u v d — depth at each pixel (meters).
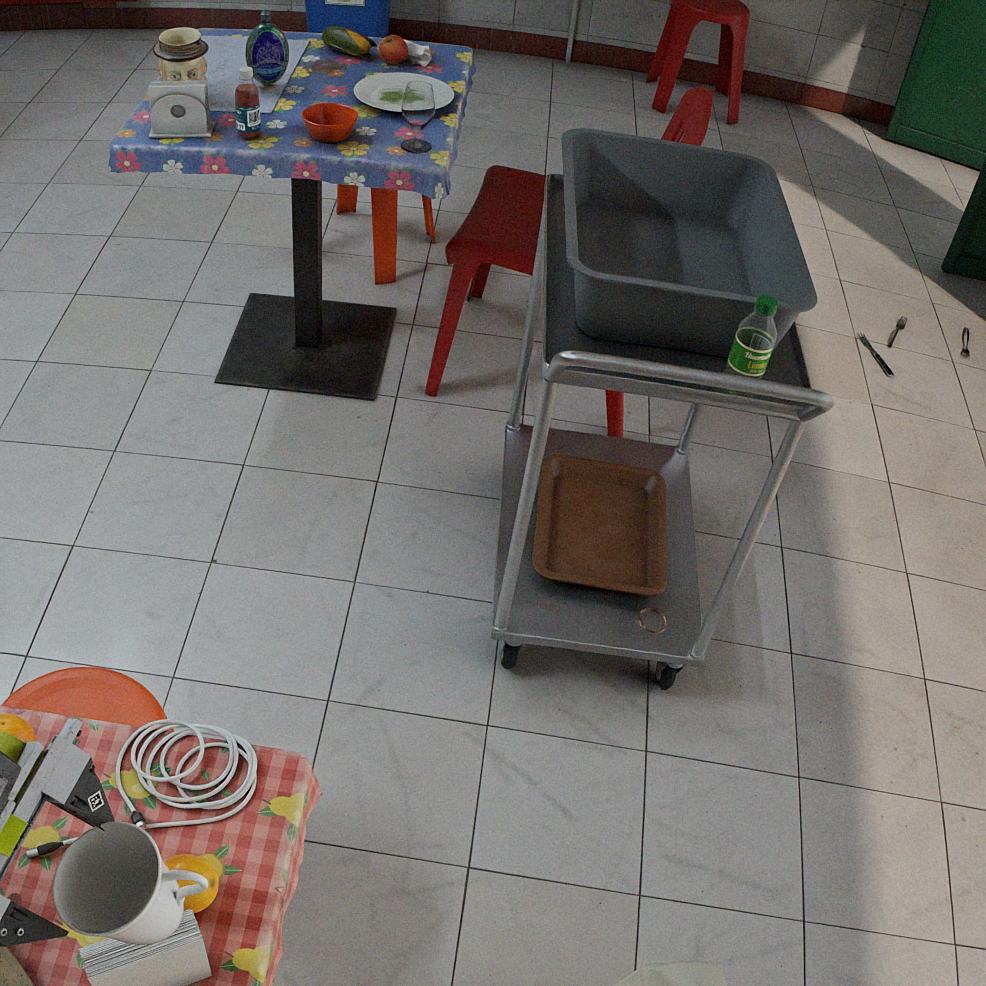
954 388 2.790
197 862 1.134
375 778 2.128
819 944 1.934
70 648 2.301
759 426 2.666
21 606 2.364
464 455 2.593
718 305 1.517
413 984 1.912
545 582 2.187
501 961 1.932
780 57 3.612
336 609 2.346
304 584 2.383
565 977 1.914
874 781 2.113
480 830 2.067
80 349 2.833
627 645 2.104
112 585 2.390
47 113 3.625
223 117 2.097
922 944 1.927
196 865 1.131
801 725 2.185
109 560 2.428
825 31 3.457
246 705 2.220
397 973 1.923
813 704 2.212
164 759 1.272
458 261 2.373
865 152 3.565
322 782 2.125
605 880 2.010
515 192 2.471
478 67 3.801
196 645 2.300
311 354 2.789
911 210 3.339
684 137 2.128
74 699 1.688
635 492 2.319
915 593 2.376
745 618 2.331
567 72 3.801
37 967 1.141
